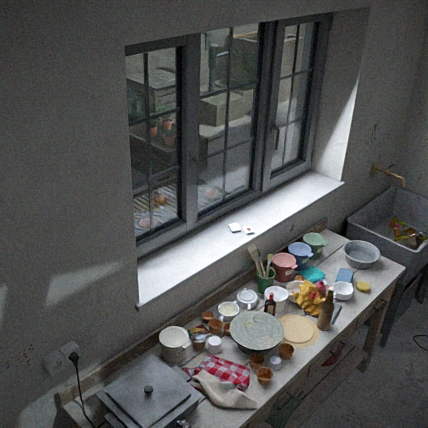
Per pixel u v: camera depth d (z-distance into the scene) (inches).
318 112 117.84
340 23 104.70
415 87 131.88
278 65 97.16
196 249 95.15
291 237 113.66
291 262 103.30
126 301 79.58
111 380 81.36
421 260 125.12
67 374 76.10
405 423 115.34
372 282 105.64
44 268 64.39
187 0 63.50
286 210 108.62
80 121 59.30
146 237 91.13
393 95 124.41
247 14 72.89
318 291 100.74
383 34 107.27
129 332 83.46
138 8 58.54
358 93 109.56
